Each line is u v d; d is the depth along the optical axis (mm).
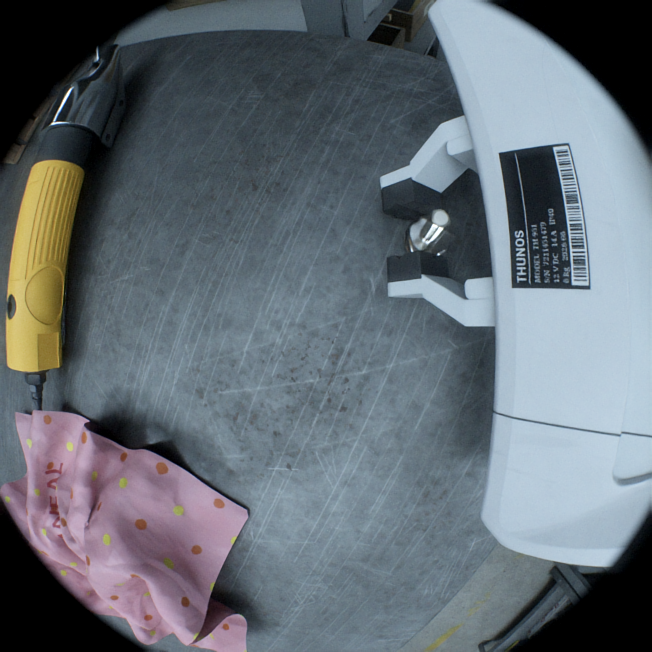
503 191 72
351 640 132
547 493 64
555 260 64
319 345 136
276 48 141
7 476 164
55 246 125
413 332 133
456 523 129
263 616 138
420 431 132
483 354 130
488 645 890
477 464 129
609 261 52
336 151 137
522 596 891
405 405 133
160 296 144
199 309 142
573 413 61
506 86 63
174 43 150
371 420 134
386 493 133
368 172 135
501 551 916
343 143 137
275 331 138
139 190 147
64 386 151
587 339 58
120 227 148
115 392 147
